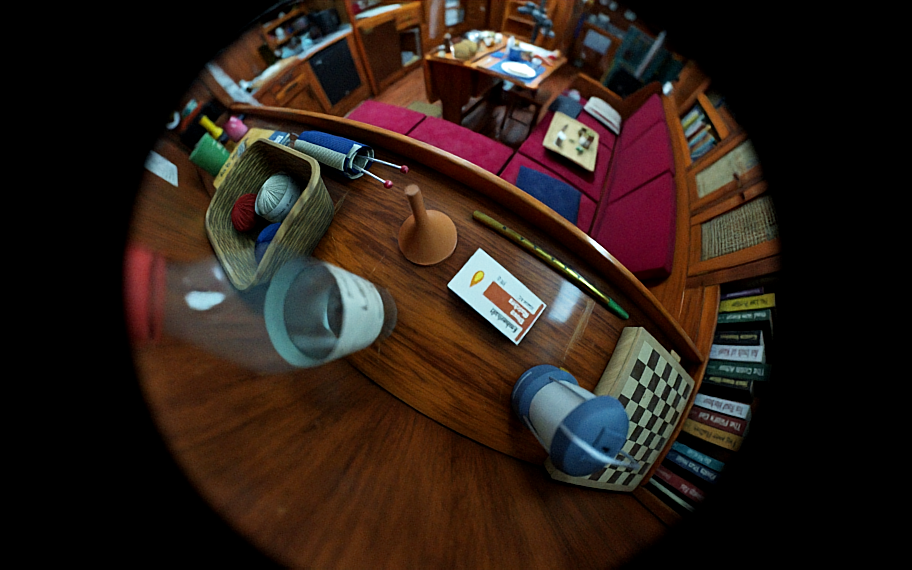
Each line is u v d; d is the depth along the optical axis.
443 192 0.296
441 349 0.265
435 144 0.972
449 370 0.261
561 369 0.234
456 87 0.971
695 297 0.299
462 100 1.062
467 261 0.281
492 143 0.990
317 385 0.173
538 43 1.214
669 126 0.529
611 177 0.968
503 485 0.166
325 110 1.290
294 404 0.127
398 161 0.305
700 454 0.109
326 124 0.297
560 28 0.968
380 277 0.278
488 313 0.247
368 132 0.274
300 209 0.194
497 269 0.255
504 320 0.246
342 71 1.084
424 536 0.072
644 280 0.544
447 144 0.972
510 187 0.248
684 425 0.188
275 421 0.097
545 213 0.247
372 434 0.160
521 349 0.264
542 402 0.184
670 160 0.488
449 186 0.297
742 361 0.116
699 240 0.324
